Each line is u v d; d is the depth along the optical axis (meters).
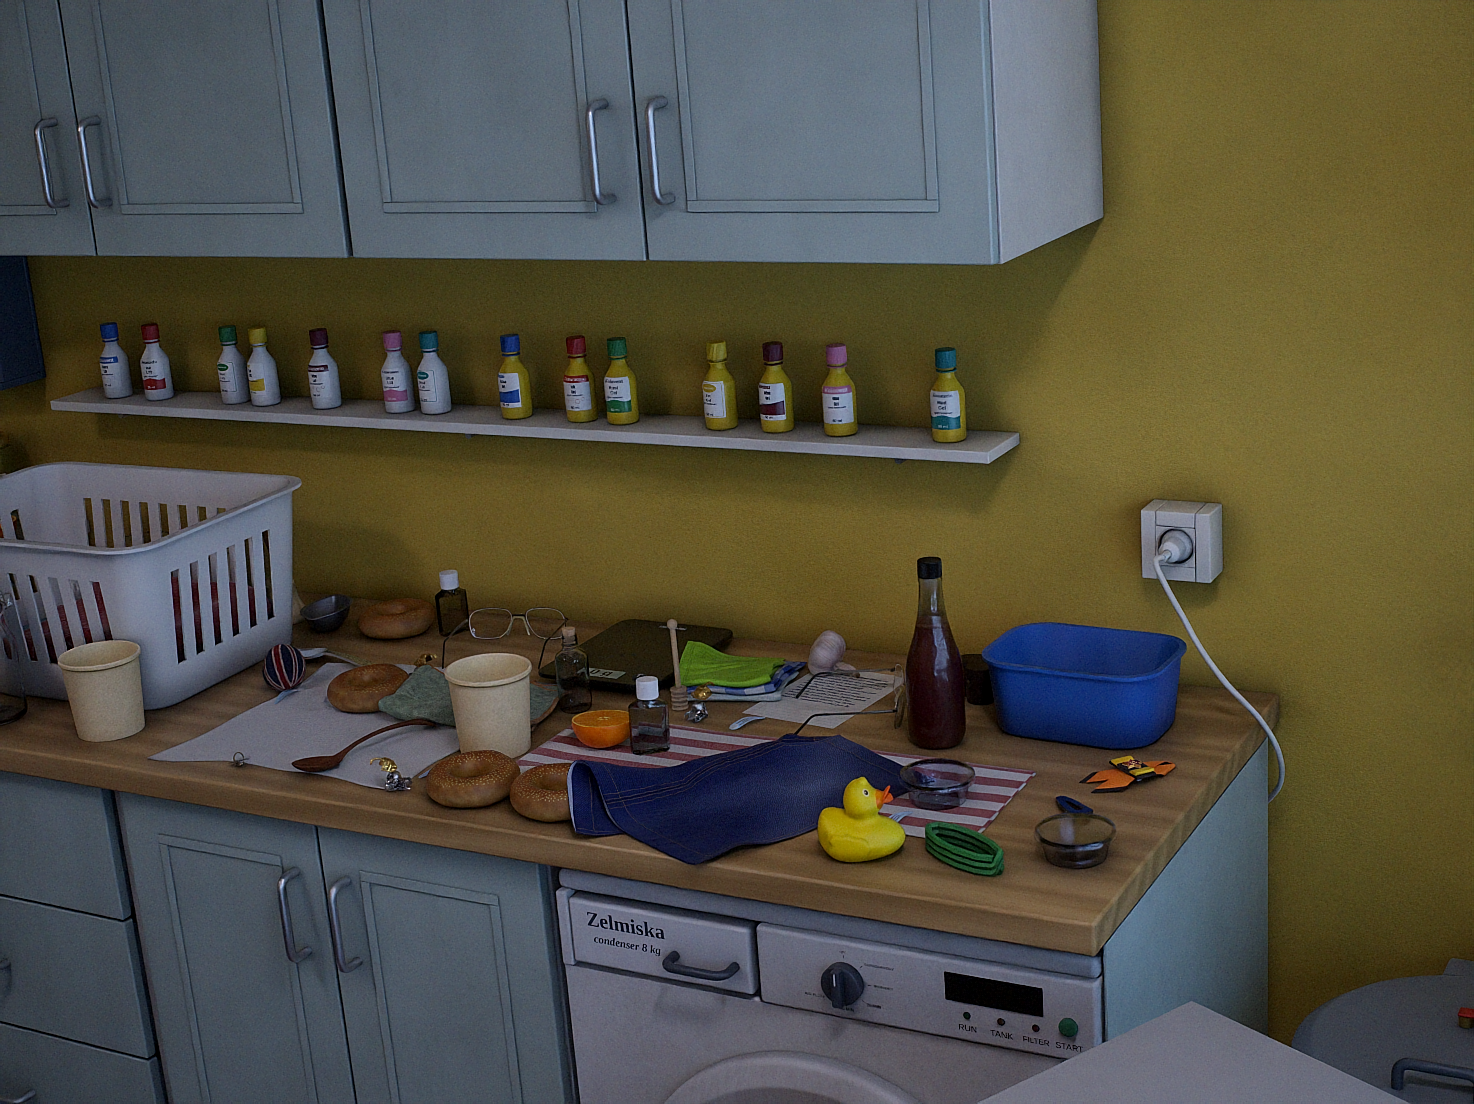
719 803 2.294
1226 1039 1.853
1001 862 2.089
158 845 2.582
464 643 2.884
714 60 2.243
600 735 2.447
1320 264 2.327
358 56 2.455
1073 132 2.324
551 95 2.349
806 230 2.250
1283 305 2.360
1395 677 2.421
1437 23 2.198
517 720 2.468
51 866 2.689
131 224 2.692
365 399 3.009
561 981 2.363
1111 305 2.454
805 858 2.162
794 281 2.637
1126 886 2.053
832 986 2.136
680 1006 2.273
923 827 2.205
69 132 2.698
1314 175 2.303
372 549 3.082
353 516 3.081
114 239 2.713
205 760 2.540
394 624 2.901
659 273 2.725
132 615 2.663
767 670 2.629
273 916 2.523
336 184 2.523
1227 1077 1.794
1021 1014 2.068
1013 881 2.076
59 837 2.666
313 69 2.490
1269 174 2.325
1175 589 2.517
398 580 3.076
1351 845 2.504
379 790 2.415
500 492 2.944
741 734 2.486
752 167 2.258
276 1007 2.566
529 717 2.493
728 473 2.762
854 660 2.707
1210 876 2.299
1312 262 2.331
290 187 2.556
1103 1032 2.048
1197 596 2.506
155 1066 2.722
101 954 2.692
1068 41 2.291
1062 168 2.303
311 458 3.087
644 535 2.851
